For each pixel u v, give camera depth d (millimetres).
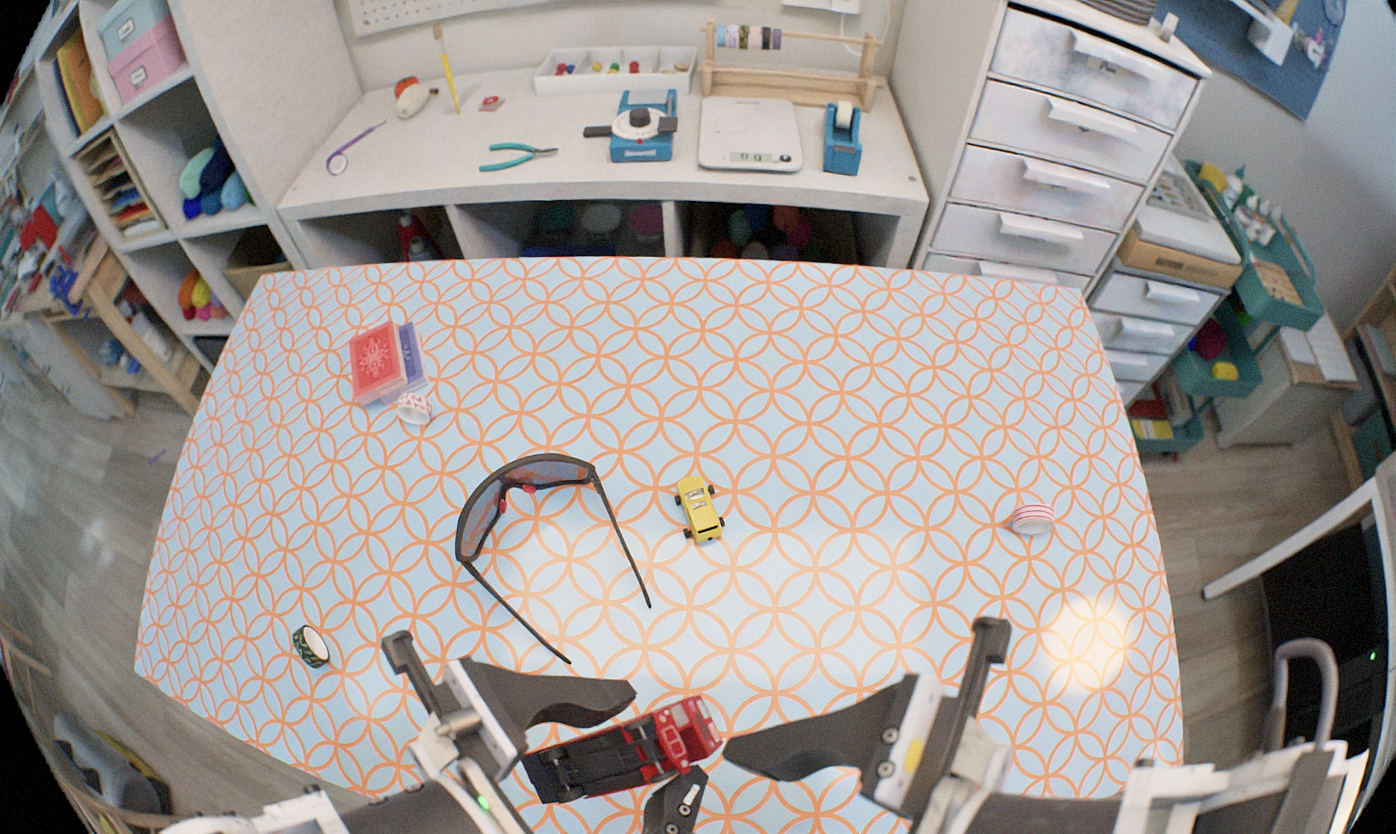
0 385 1377
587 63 970
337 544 481
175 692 354
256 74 652
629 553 475
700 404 580
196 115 775
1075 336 642
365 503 507
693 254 1009
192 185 748
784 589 482
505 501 489
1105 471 541
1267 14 557
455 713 168
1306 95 687
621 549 498
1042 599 469
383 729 389
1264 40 600
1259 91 772
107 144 664
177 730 836
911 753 141
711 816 373
